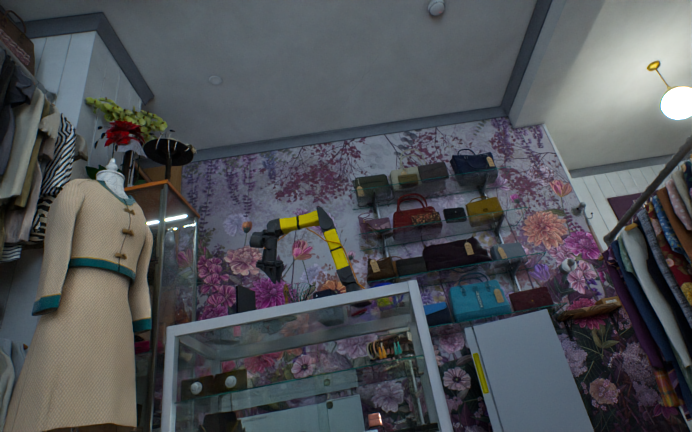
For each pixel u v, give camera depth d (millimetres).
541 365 2249
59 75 2395
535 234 3328
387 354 1992
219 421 1677
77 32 2564
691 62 3824
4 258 1619
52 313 1410
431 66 3356
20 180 1598
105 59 2634
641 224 1857
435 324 2757
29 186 1679
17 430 1228
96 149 2367
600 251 3171
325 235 1987
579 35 3042
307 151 3767
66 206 1554
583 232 3327
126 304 1612
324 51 3069
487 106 3871
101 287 1534
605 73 3758
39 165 1805
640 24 3346
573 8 2835
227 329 3020
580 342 2925
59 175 1837
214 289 3166
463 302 2847
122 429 1511
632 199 4926
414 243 3313
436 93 3620
